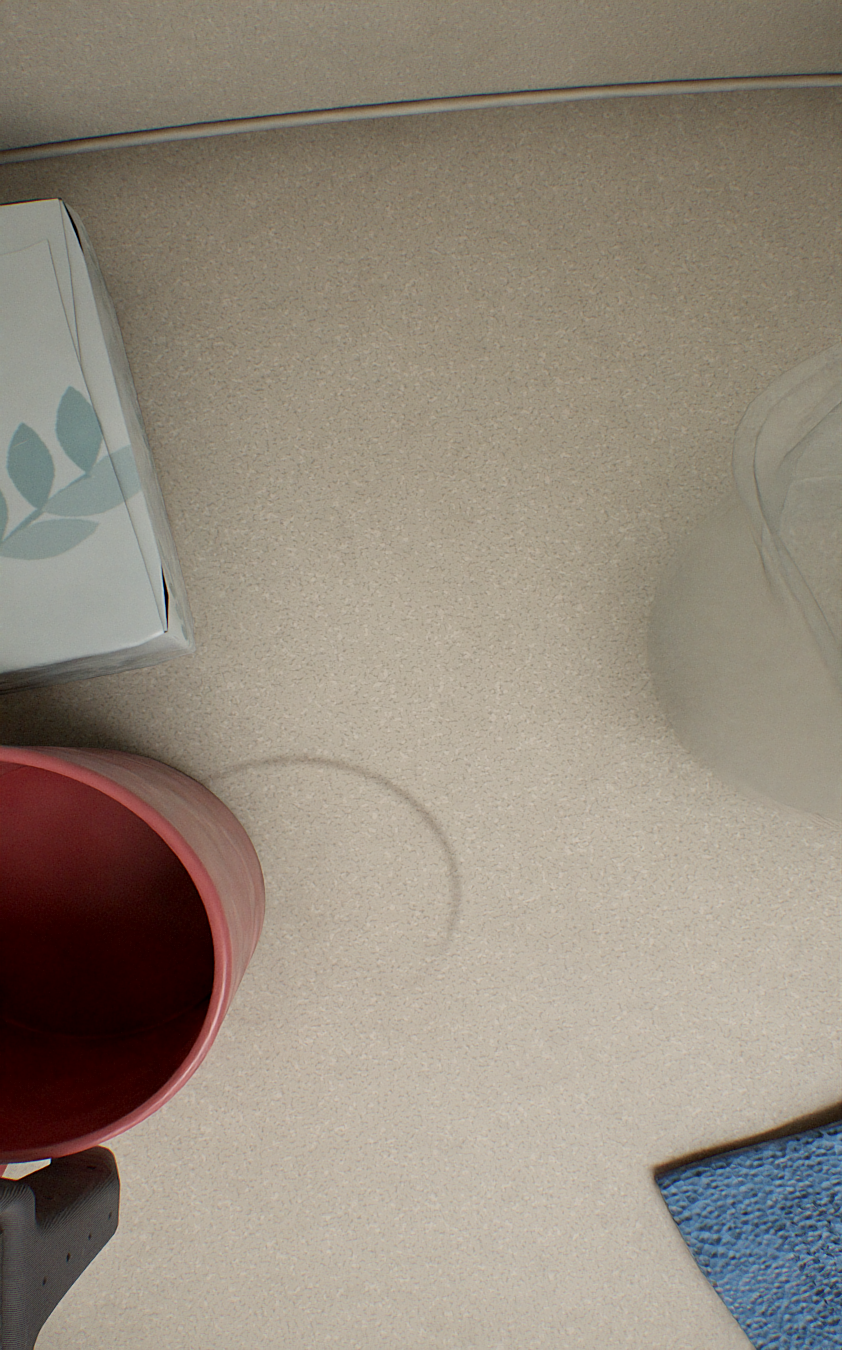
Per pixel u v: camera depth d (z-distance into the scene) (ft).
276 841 1.028
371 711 1.040
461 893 1.032
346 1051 1.017
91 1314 0.989
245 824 1.028
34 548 0.869
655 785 1.046
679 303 1.080
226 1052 1.013
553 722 1.046
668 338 1.077
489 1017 1.025
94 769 0.721
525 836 1.038
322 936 1.024
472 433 1.062
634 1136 1.023
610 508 1.063
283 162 1.074
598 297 1.077
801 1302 1.002
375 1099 1.015
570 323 1.074
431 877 1.032
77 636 0.865
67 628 0.866
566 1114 1.022
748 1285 0.995
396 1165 1.012
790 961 1.040
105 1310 0.990
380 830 1.033
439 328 1.068
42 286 0.883
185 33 0.916
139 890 1.007
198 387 1.054
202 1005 0.958
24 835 1.006
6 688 0.963
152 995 1.001
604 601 1.056
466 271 1.073
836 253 1.091
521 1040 1.025
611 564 1.059
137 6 0.868
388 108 1.074
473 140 1.083
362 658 1.043
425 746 1.040
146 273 1.060
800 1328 0.997
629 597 1.058
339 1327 0.998
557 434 1.066
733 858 1.045
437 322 1.068
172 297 1.059
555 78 1.065
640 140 1.091
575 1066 1.025
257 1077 1.012
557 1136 1.020
